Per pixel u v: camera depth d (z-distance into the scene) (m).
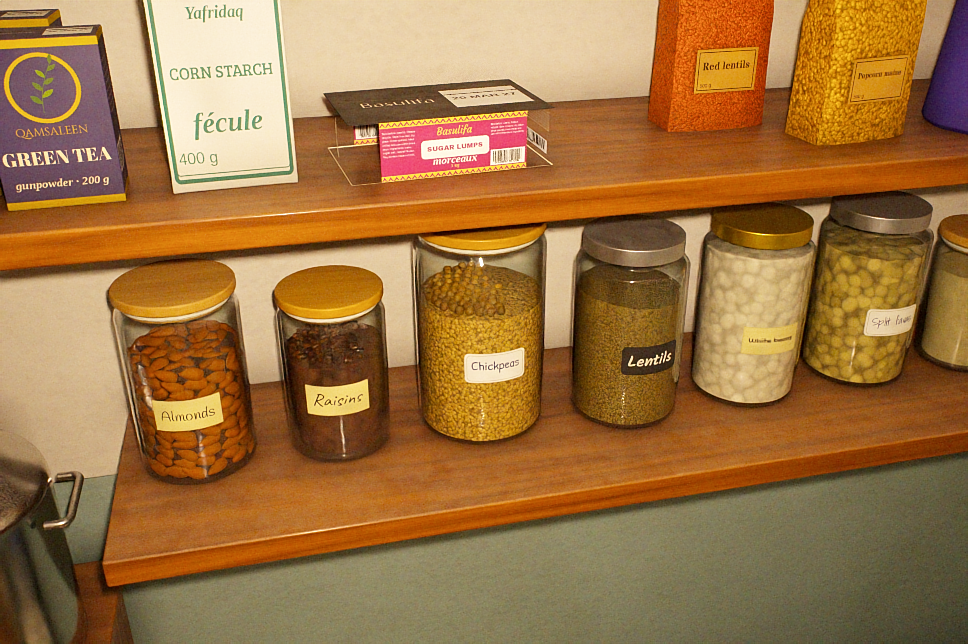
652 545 1.339
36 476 0.901
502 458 0.944
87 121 0.700
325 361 0.889
